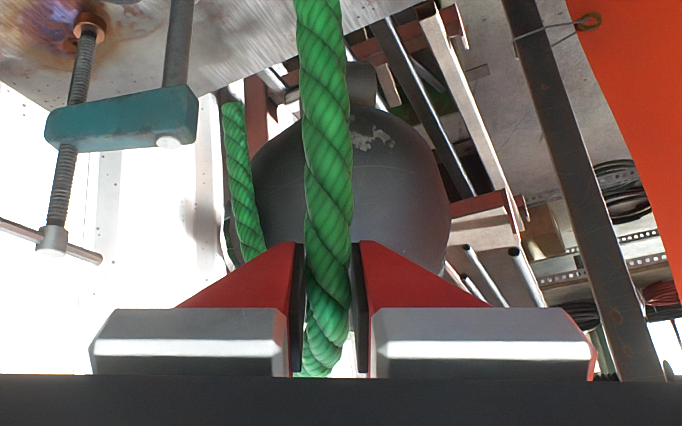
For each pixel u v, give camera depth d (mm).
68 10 401
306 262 130
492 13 1654
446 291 102
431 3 941
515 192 2679
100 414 69
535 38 507
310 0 125
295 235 235
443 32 962
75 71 382
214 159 1046
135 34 425
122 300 733
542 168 2488
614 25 492
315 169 121
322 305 129
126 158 816
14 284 628
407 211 228
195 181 1017
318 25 123
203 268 952
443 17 997
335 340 134
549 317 82
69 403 71
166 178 944
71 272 707
